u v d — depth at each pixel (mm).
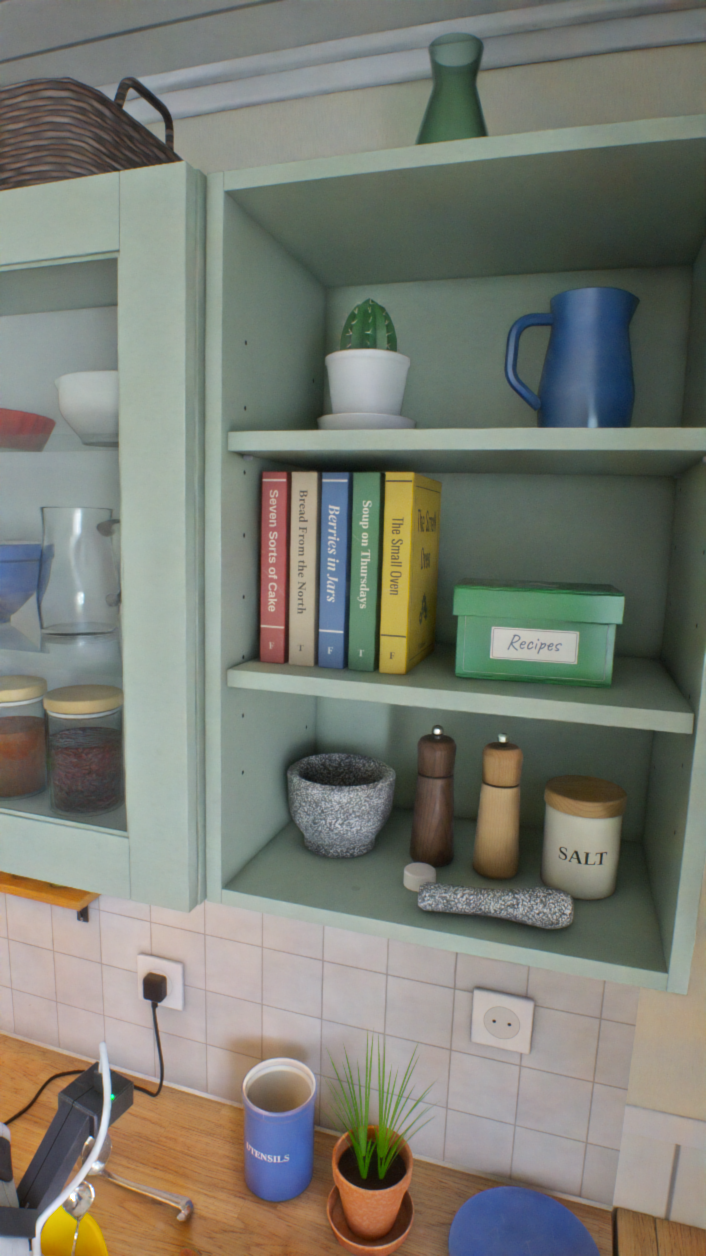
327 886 756
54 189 661
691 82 778
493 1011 981
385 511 699
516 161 574
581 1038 959
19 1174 1004
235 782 759
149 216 635
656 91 790
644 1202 972
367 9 800
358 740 978
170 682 693
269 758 843
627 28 776
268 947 1090
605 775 884
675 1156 950
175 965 1137
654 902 737
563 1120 983
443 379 880
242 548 736
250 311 713
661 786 759
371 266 826
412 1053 1040
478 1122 1023
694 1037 921
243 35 851
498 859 776
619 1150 963
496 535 886
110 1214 950
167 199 628
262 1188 979
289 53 870
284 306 790
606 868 736
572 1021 959
